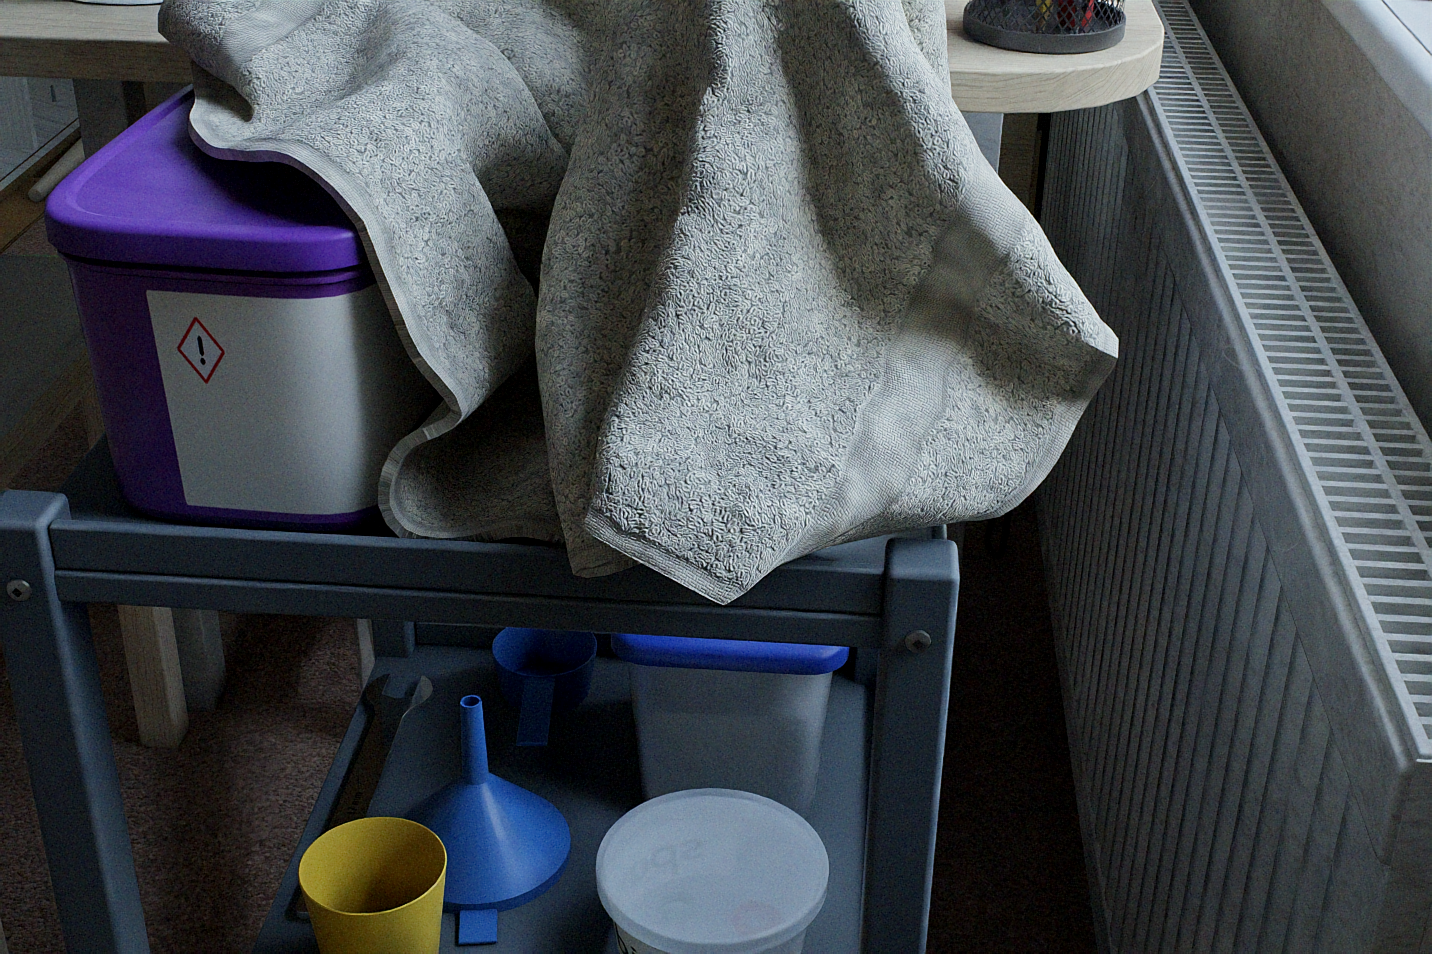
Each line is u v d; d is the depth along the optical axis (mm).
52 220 543
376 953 805
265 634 1783
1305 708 741
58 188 562
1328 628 693
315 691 1701
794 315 535
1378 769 621
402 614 565
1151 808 1064
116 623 1796
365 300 553
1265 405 827
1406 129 961
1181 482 1010
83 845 620
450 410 578
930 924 1440
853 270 549
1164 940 991
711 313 526
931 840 588
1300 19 1204
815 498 519
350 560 558
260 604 568
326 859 839
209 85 644
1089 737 1327
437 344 561
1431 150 917
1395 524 728
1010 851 1517
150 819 1540
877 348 547
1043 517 1655
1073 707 1391
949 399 540
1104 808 1234
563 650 1052
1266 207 1031
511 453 627
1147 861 1055
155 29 926
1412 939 630
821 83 533
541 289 564
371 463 581
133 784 1580
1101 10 955
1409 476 759
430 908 810
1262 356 857
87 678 599
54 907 1445
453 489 608
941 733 568
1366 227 1026
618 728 1005
